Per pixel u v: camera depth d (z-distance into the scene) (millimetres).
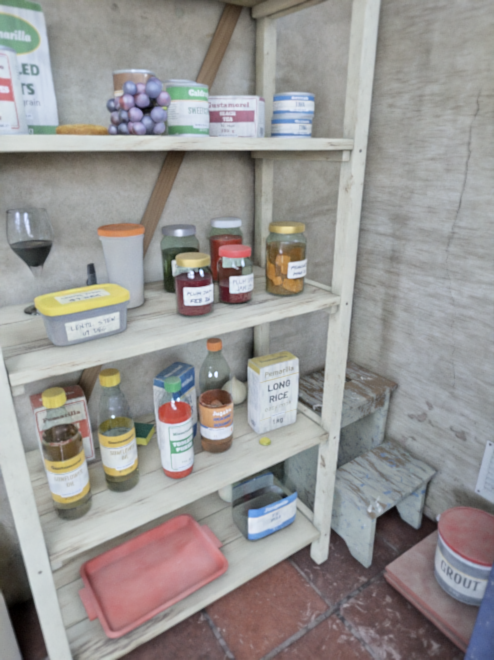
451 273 1251
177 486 971
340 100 1287
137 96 672
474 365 1250
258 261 1263
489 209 1127
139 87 684
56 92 890
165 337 795
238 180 1183
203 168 1117
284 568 1318
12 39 723
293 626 1156
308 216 1356
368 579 1284
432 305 1323
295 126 896
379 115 1339
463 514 1230
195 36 1006
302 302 974
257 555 1207
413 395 1451
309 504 1485
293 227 955
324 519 1269
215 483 980
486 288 1176
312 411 1365
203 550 1217
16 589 1193
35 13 733
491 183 1110
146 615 1019
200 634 1137
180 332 816
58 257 991
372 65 859
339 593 1243
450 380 1325
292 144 815
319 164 1317
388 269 1430
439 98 1175
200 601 1083
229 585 1123
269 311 921
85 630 1016
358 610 1197
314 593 1243
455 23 1100
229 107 847
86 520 881
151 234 1086
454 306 1264
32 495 742
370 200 1433
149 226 1076
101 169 983
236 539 1256
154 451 1082
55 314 720
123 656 1086
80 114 926
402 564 1274
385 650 1100
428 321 1346
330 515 1280
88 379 1112
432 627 1153
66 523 874
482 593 1132
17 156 887
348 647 1107
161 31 963
